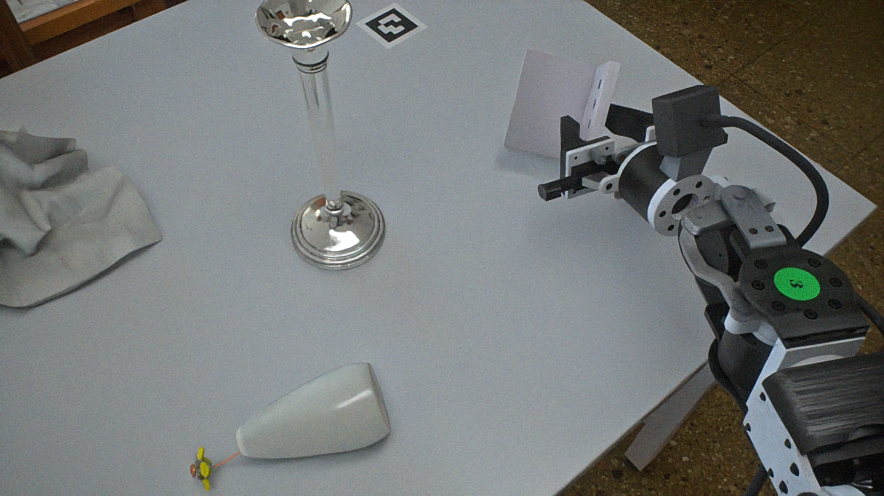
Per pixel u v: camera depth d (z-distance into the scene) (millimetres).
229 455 556
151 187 707
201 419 572
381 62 821
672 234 560
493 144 752
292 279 650
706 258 506
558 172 732
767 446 409
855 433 375
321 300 638
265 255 664
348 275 654
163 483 542
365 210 674
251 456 534
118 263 655
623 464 1377
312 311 631
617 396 592
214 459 554
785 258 440
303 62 496
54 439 559
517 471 554
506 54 835
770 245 451
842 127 1920
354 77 806
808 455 376
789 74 2037
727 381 479
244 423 538
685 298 649
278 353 607
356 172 725
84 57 815
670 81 815
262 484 544
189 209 693
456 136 757
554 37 855
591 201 711
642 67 828
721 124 479
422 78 807
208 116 765
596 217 700
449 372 601
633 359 612
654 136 596
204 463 522
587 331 627
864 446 375
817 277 428
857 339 405
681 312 640
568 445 567
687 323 634
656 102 501
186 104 775
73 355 601
